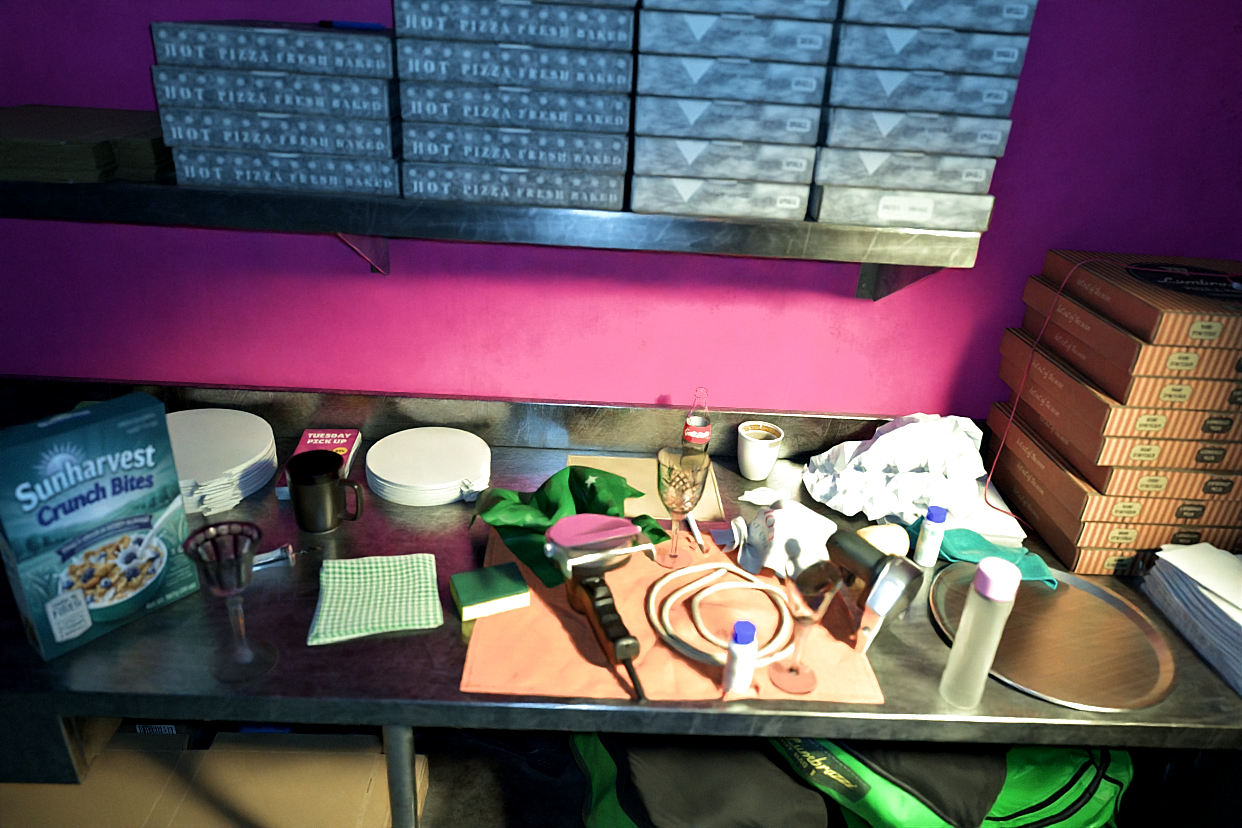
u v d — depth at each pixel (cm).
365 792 157.7
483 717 104.5
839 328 156.5
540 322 154.8
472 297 152.4
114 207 111.6
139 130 117.2
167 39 104.3
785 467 163.0
